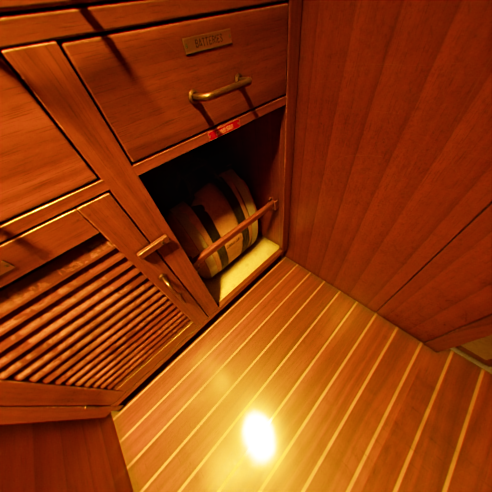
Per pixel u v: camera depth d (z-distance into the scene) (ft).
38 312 0.921
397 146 1.088
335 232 1.813
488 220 0.998
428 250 1.302
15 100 0.562
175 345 1.871
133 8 0.627
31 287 0.843
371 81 1.004
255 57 0.982
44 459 1.168
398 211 1.292
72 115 0.654
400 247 1.434
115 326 1.264
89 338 1.165
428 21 0.775
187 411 1.788
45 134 0.634
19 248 0.733
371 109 1.073
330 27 0.995
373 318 2.059
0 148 0.587
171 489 1.485
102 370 1.388
